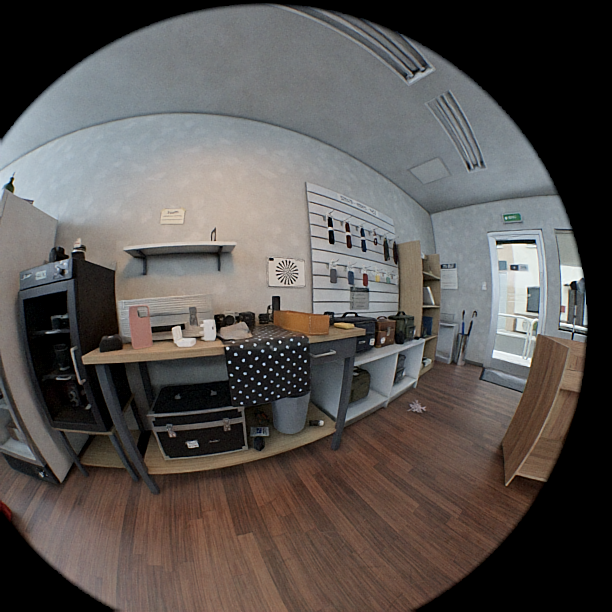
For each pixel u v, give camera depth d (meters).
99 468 0.593
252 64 0.354
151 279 0.919
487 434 0.525
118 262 0.825
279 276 1.185
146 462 0.624
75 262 0.438
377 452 0.832
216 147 0.886
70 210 0.607
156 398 0.766
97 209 0.697
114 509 0.390
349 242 1.240
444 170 0.929
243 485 0.718
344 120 0.815
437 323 1.768
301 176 1.138
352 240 1.349
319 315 0.745
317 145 1.139
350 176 1.303
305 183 1.151
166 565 0.220
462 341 1.684
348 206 1.297
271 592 0.169
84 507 0.308
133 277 0.876
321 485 0.687
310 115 0.828
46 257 0.531
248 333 0.751
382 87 0.362
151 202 0.831
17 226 0.249
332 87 0.500
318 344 0.725
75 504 0.291
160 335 0.650
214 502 0.596
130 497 0.498
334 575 0.208
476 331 1.571
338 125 0.890
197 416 0.698
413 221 1.769
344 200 1.275
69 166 0.489
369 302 1.515
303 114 0.826
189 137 0.799
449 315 1.988
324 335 0.715
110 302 0.747
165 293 0.961
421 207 1.870
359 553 0.276
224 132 0.872
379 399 1.262
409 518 0.345
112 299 0.770
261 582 0.213
